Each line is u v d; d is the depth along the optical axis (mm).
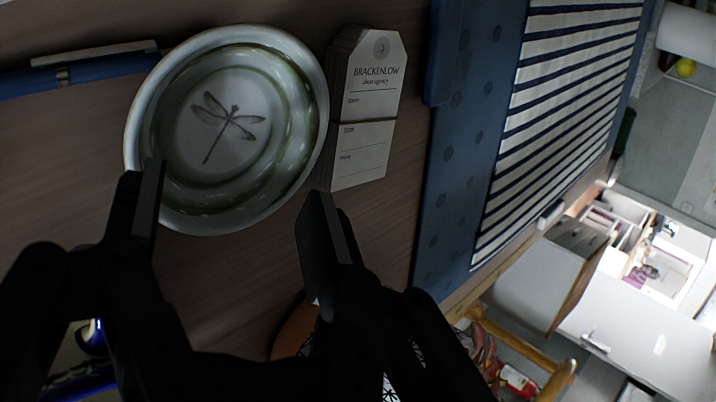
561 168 589
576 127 565
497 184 438
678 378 2786
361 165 248
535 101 418
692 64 1134
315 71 185
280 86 191
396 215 336
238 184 202
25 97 126
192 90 163
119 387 94
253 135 196
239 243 232
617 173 3160
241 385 86
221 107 177
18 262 79
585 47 467
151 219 109
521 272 2678
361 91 221
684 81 2707
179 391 77
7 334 67
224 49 160
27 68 118
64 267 85
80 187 155
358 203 294
